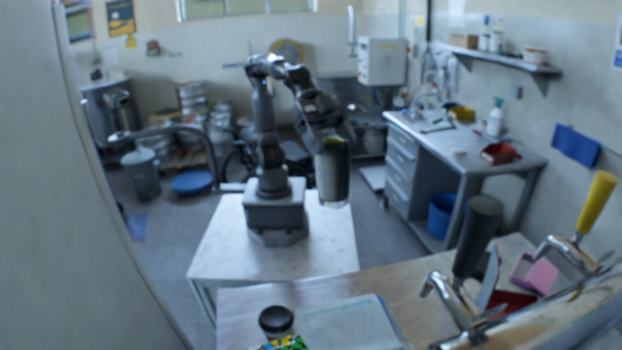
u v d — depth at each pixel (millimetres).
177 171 3190
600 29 932
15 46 238
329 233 1105
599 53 981
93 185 434
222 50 3773
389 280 708
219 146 3177
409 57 2879
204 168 3237
